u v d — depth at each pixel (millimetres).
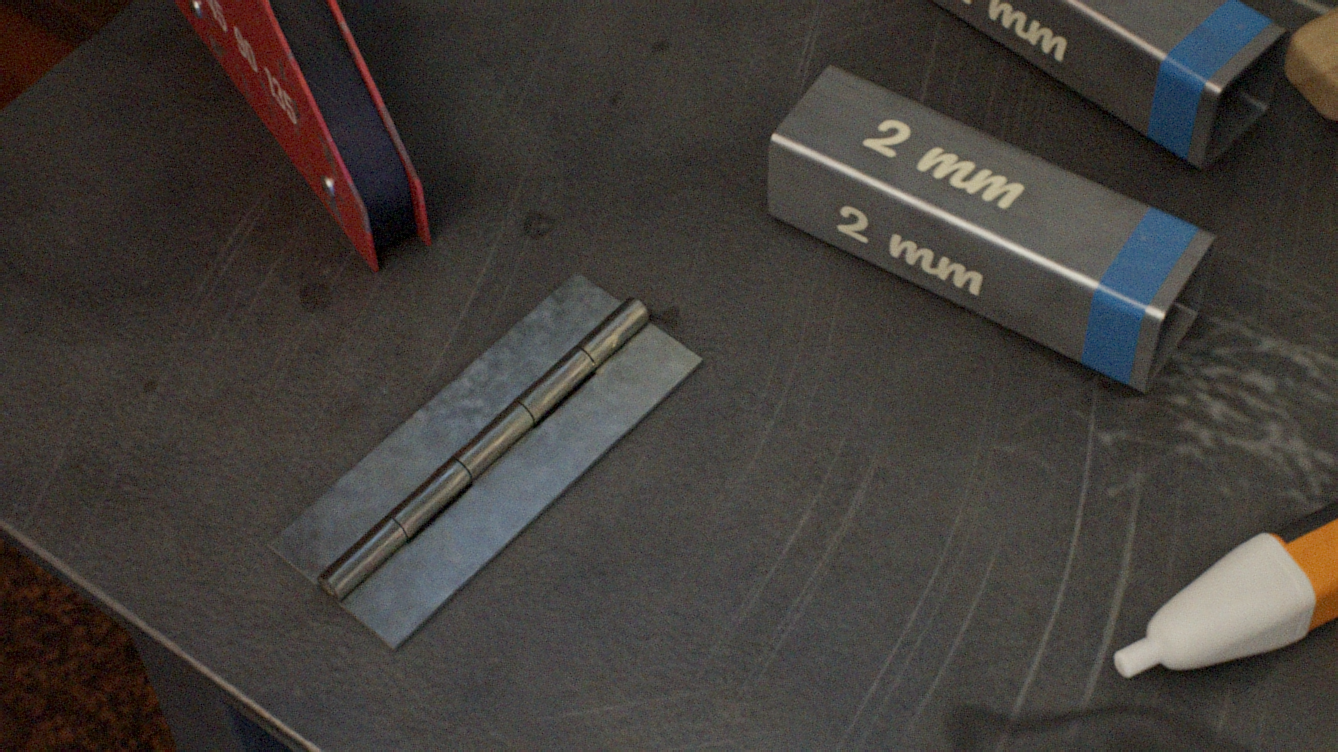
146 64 623
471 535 531
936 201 547
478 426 548
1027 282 542
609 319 558
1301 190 584
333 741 504
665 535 531
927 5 625
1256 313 562
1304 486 533
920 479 538
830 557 526
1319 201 581
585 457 542
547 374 550
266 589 526
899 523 531
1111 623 514
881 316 565
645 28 624
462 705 508
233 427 553
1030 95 605
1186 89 570
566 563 528
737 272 575
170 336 569
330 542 531
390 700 509
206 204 593
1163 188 585
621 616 519
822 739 500
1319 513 505
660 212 587
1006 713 502
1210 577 498
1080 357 550
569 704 507
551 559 528
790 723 502
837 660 511
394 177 565
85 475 546
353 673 513
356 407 555
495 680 511
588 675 511
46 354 567
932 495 535
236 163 601
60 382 562
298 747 505
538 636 517
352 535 532
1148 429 543
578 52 620
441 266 579
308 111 560
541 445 544
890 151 556
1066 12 586
